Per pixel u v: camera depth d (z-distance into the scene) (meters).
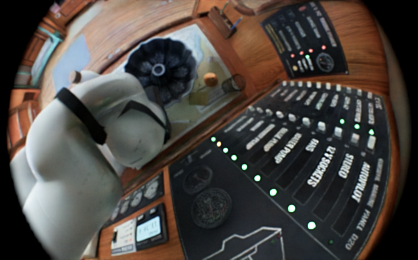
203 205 0.145
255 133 0.217
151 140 0.115
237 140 0.230
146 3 0.756
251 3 1.153
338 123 0.111
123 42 0.856
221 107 0.505
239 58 0.483
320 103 0.167
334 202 0.056
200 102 0.458
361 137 0.065
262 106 0.285
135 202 0.217
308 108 0.180
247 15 0.258
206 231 0.110
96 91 0.066
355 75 0.102
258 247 0.070
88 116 0.061
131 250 0.100
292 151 0.139
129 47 0.314
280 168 0.132
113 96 0.084
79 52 0.609
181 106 0.454
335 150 0.092
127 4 0.652
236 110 0.331
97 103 0.069
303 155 0.123
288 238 0.062
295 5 0.116
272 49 0.308
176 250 0.098
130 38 0.873
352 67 0.099
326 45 0.135
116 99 0.089
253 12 0.231
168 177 0.249
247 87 0.524
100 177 0.063
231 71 0.485
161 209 0.164
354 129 0.081
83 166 0.050
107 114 0.088
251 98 0.347
